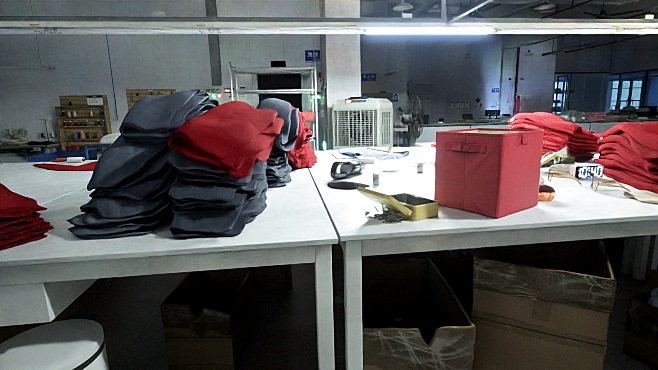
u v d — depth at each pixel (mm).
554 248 1690
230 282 2254
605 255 1360
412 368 1332
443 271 2106
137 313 2415
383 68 12088
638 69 16588
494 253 1819
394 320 1657
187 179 1172
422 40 16618
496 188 1209
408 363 1327
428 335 1541
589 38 16142
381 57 12015
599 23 3405
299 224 1229
